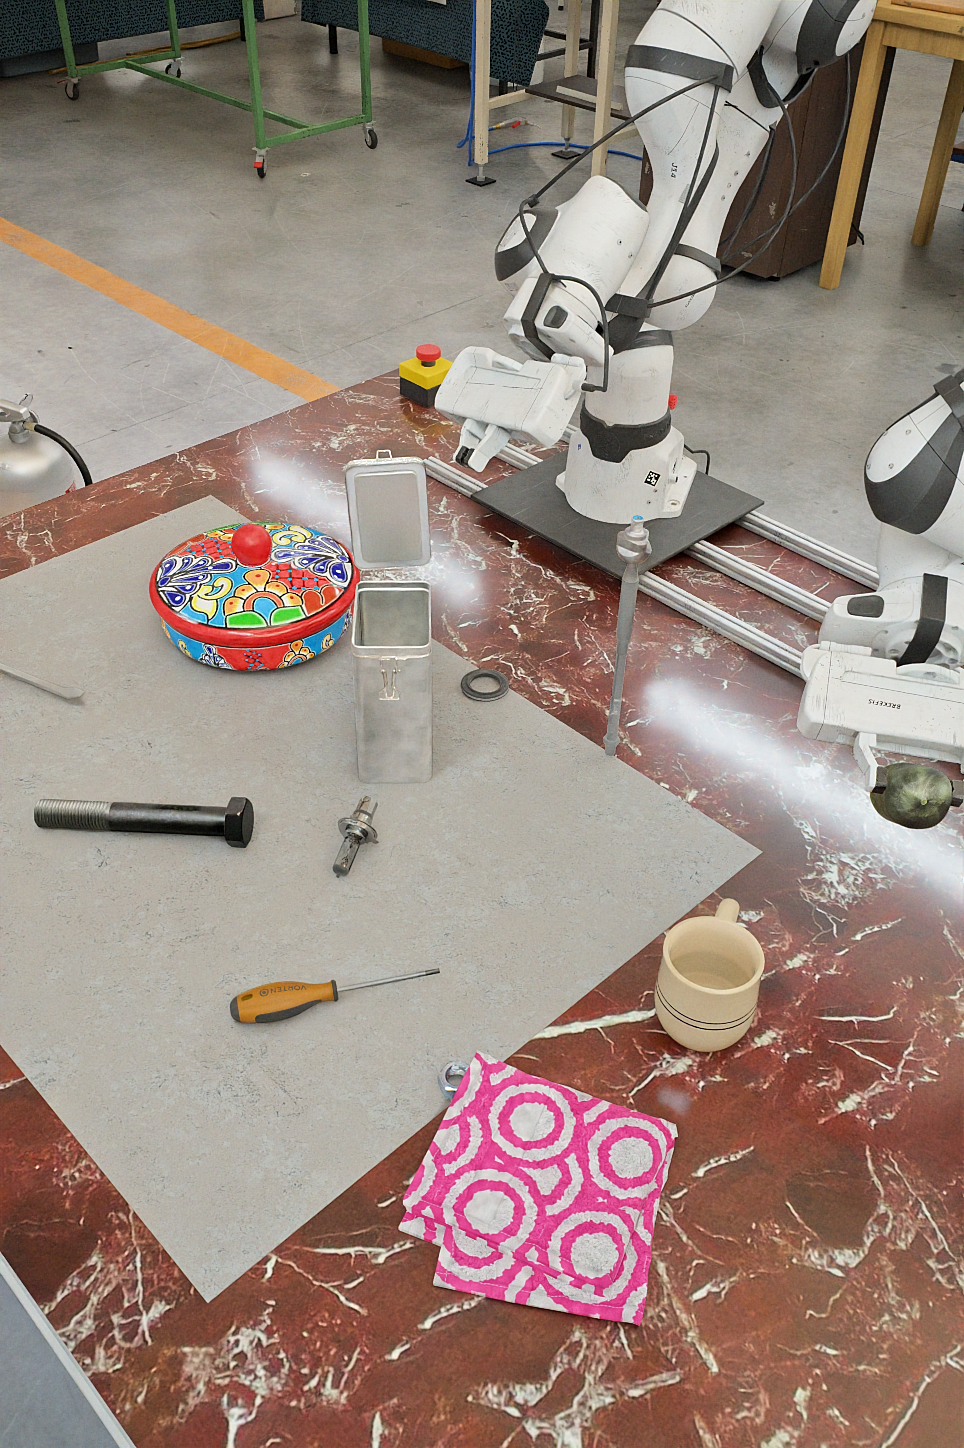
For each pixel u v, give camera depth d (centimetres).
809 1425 91.1
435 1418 90.9
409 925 125.1
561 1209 101.2
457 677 155.3
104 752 143.9
